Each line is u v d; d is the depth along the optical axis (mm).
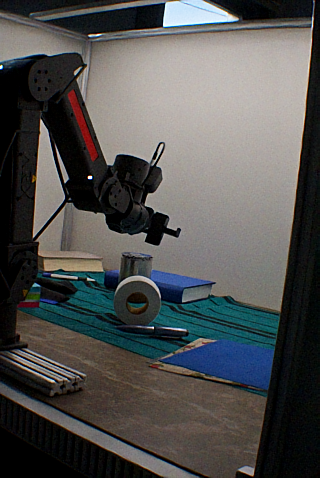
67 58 868
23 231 870
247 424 735
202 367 946
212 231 1623
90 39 1900
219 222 1609
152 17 3259
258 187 1533
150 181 1149
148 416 731
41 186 1888
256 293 1535
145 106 1776
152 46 1760
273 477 536
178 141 1697
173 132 1709
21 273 859
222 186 1603
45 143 1874
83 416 707
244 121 1559
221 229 1605
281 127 1490
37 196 1882
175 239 1703
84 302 1347
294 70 1464
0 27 1686
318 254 519
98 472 640
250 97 1547
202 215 1644
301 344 522
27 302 1230
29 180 864
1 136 847
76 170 985
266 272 1517
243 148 1561
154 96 1754
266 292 1517
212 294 1622
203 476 587
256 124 1536
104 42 1888
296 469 561
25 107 840
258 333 1230
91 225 1917
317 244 515
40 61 823
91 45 1923
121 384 839
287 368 530
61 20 2953
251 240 1546
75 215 1964
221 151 1605
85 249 1934
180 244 1692
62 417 703
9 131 828
